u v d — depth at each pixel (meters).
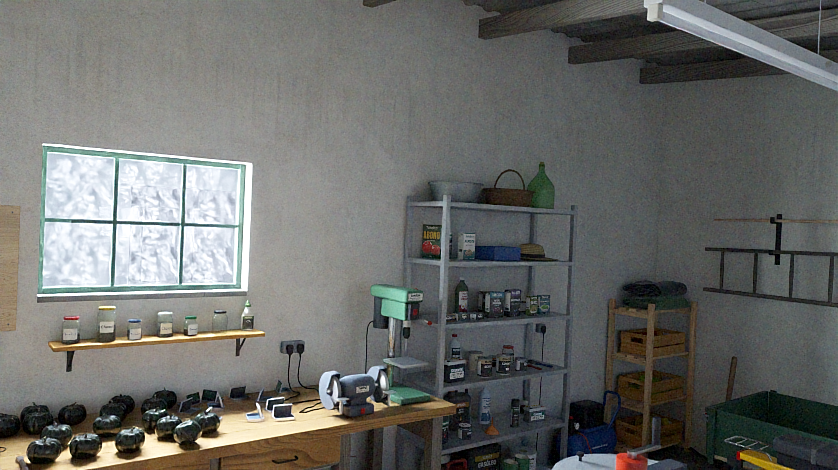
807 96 4.852
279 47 3.583
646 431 5.090
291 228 3.663
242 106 3.467
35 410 2.825
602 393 5.426
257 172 3.530
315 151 3.738
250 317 3.457
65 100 2.962
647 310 5.169
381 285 3.716
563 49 4.992
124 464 2.471
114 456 2.530
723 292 5.244
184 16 3.269
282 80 3.600
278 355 3.640
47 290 3.022
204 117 3.346
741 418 4.111
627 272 5.580
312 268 3.751
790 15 3.706
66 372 3.001
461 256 4.073
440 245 4.092
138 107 3.152
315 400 3.441
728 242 5.308
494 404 4.671
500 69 4.598
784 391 4.925
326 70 3.763
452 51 4.328
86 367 3.051
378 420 3.172
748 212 5.183
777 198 5.006
